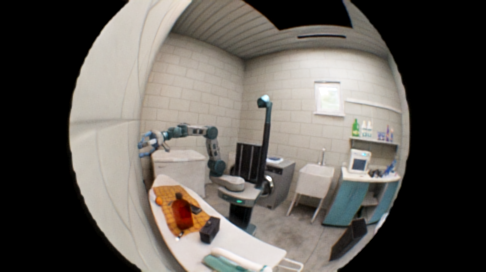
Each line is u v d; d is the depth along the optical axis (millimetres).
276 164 1906
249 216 1059
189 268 123
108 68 54
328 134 1710
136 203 281
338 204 931
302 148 2070
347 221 660
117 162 167
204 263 181
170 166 1543
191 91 2266
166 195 616
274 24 1446
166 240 240
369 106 995
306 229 1078
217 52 2532
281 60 2396
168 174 1515
